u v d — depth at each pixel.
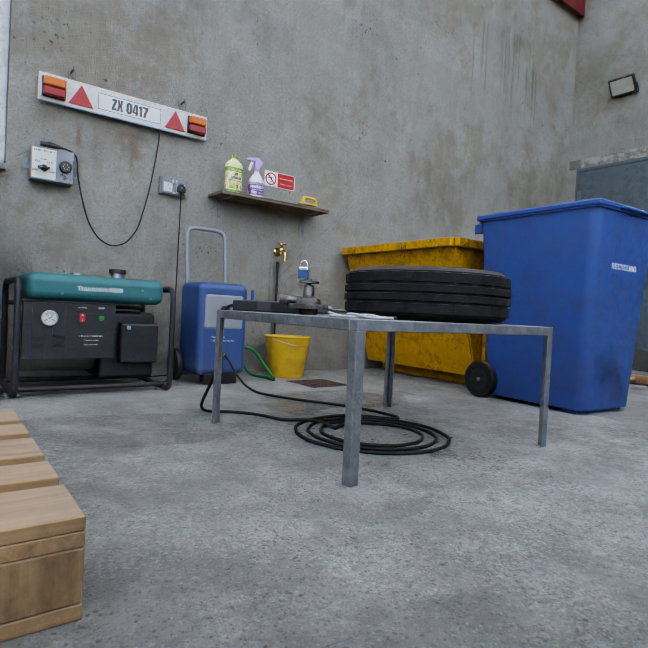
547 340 1.820
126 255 2.982
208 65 3.219
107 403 2.206
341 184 3.877
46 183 2.718
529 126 5.259
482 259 3.215
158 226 3.083
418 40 4.278
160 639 0.681
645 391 3.561
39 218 2.713
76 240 2.822
